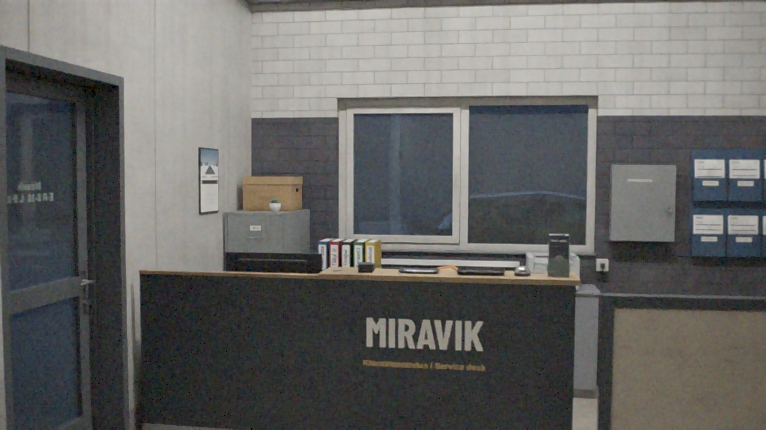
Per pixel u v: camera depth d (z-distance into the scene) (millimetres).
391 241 5708
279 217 5111
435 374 3650
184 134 4526
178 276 3835
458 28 5468
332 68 5631
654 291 5344
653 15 5247
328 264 5419
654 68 5265
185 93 4530
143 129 3995
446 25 5481
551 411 3570
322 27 5627
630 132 5315
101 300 3803
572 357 3542
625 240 5258
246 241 5157
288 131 5710
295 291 3740
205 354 3834
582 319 5073
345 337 3712
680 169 5273
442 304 3627
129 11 3813
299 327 3747
